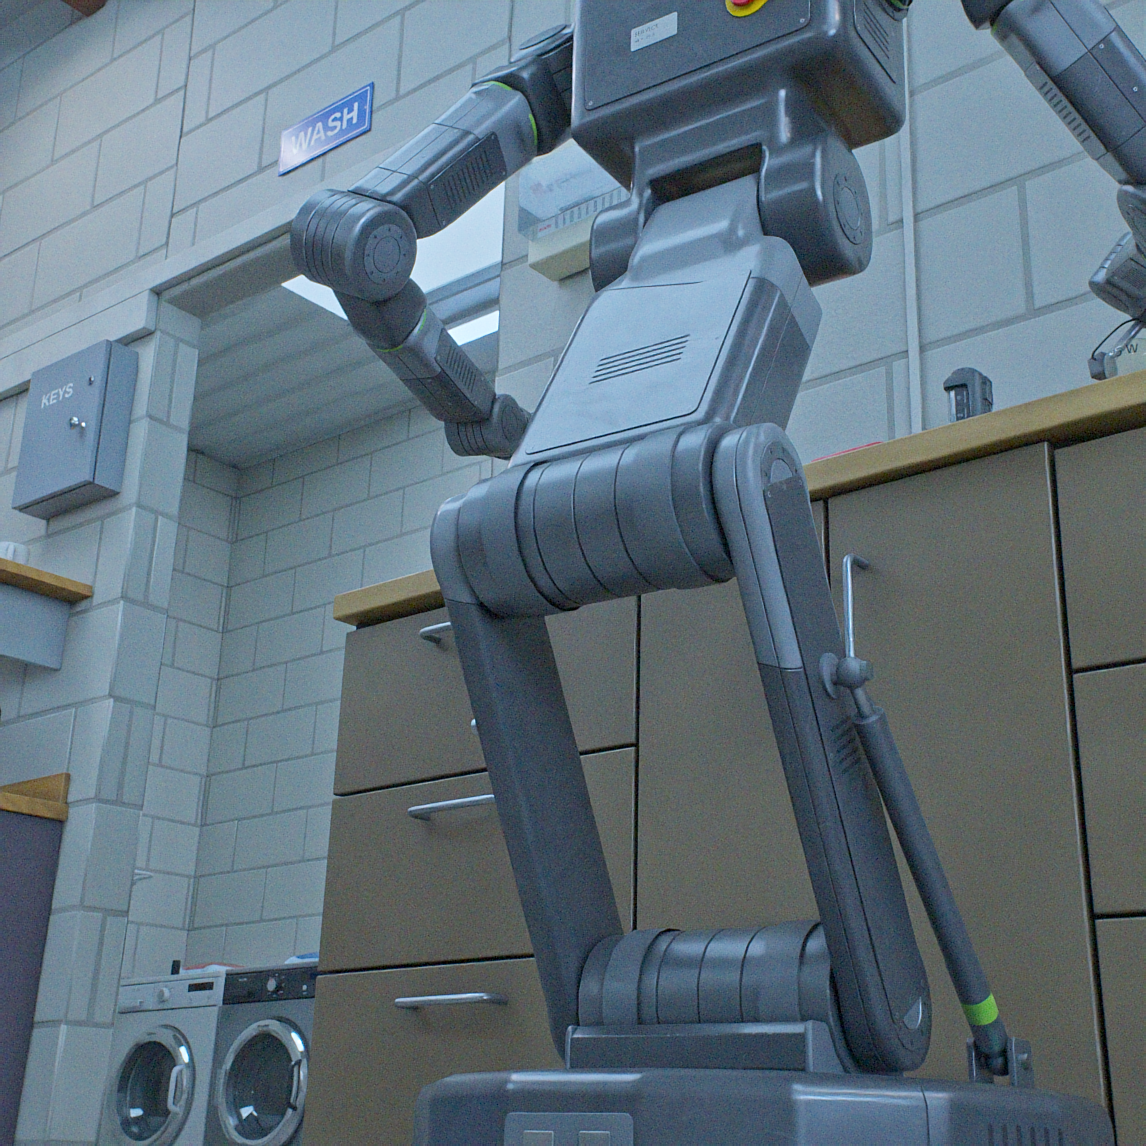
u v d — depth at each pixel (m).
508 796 1.301
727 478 1.157
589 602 1.266
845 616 1.638
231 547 7.783
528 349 3.032
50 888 3.496
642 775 1.797
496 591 1.270
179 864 7.194
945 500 1.648
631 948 1.305
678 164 1.525
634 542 1.193
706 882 1.703
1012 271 2.399
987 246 2.440
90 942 3.430
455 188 1.648
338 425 7.452
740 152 1.502
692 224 1.463
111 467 3.781
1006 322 2.382
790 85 1.488
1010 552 1.585
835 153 1.459
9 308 4.398
